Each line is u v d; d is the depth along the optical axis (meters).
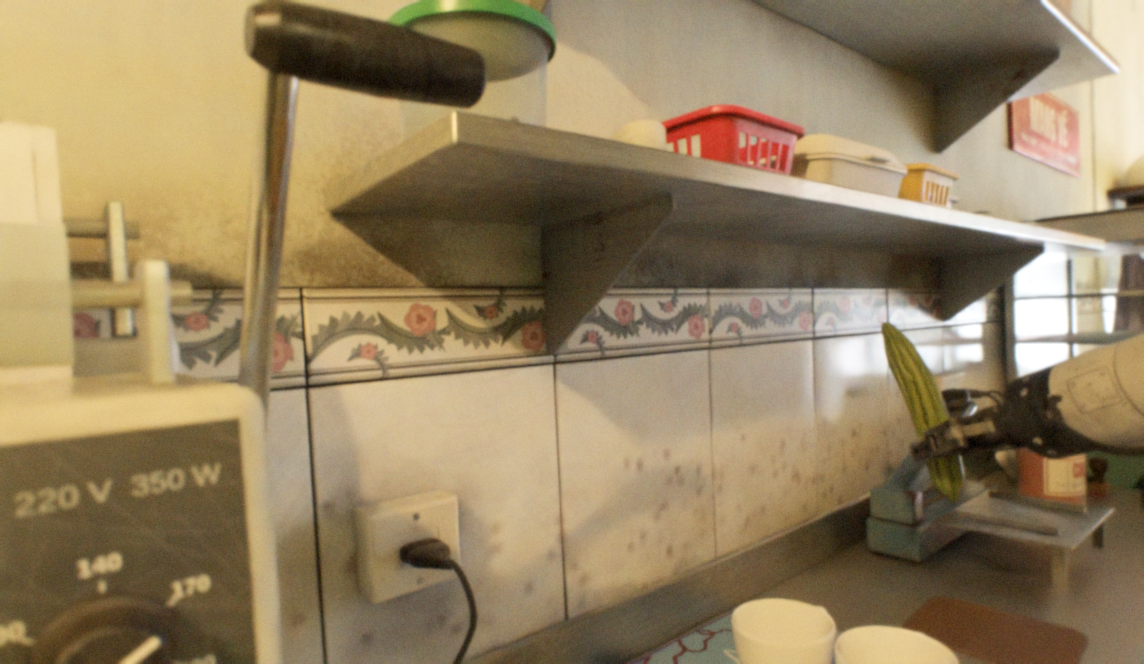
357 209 0.513
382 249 0.552
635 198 0.526
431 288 0.579
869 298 1.093
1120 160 2.328
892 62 1.127
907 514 0.938
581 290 0.610
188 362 0.456
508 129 0.368
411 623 0.567
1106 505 1.166
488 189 0.464
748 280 0.880
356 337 0.534
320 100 0.518
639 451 0.746
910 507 0.935
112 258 0.345
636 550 0.743
